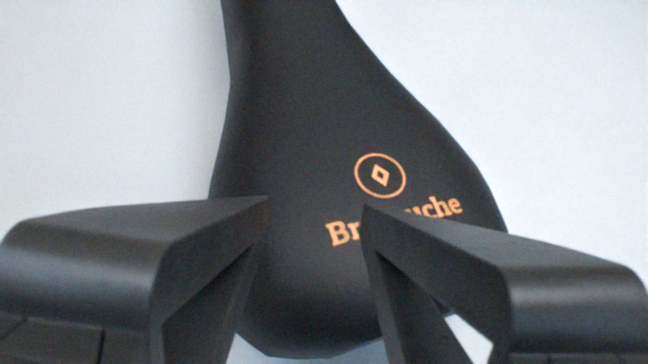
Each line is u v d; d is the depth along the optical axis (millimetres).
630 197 302
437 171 191
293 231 168
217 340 87
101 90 252
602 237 280
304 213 171
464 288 65
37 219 56
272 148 185
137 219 66
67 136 234
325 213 171
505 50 343
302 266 163
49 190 219
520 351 52
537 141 305
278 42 213
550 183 291
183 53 276
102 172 229
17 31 258
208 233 70
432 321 96
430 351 90
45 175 222
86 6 277
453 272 69
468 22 349
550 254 65
